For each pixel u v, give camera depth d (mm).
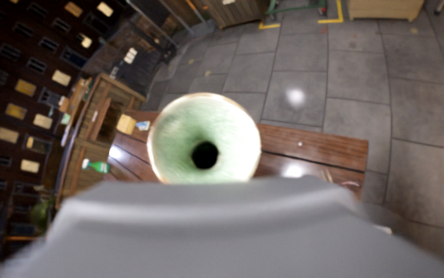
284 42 1714
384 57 1048
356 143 506
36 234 6041
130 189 51
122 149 1399
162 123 108
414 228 648
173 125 115
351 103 1160
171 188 54
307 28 1595
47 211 3711
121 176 1276
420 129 782
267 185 55
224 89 1974
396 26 1003
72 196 2053
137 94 2783
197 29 2864
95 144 2298
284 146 662
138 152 1223
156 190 52
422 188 689
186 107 114
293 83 1515
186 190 52
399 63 957
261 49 1864
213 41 2444
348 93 1193
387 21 1065
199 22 3037
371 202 886
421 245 583
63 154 7406
